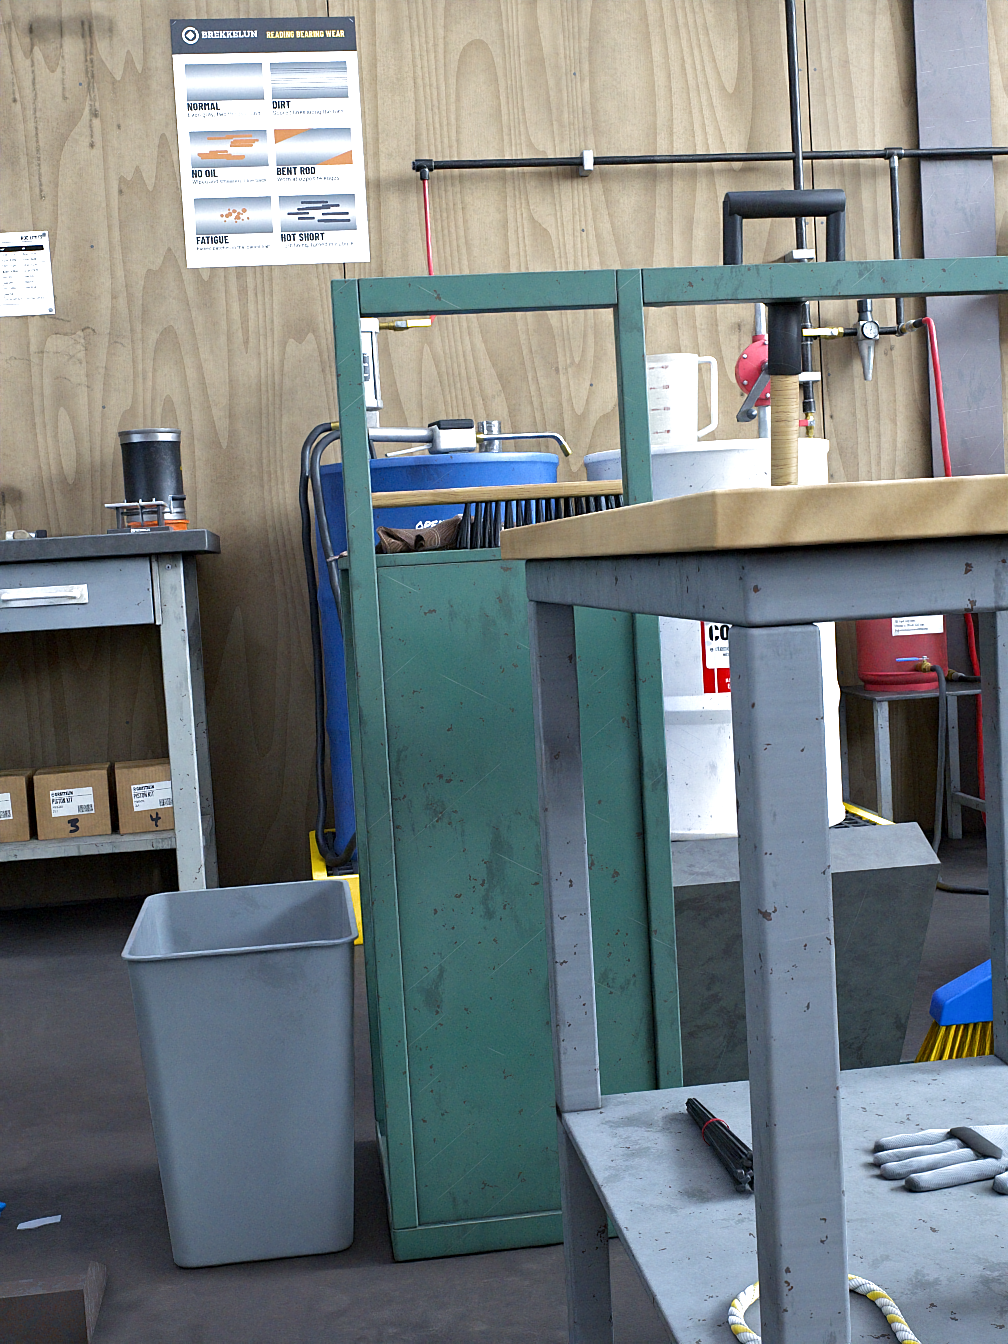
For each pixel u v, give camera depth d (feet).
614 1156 4.720
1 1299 5.437
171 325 12.957
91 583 10.955
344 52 12.999
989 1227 4.083
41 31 12.683
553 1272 5.905
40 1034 9.432
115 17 12.751
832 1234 2.749
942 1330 3.568
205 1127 6.032
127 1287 5.982
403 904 5.994
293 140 12.990
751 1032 2.800
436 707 5.964
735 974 6.701
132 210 12.861
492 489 6.213
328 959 6.013
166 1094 5.995
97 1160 7.319
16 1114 8.022
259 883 13.331
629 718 6.064
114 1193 6.912
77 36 12.721
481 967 6.048
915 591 2.697
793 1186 2.734
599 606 3.932
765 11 13.438
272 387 13.094
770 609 2.666
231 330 13.022
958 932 10.573
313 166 13.023
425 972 6.021
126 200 12.850
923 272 6.081
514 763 6.016
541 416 13.400
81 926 12.340
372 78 13.046
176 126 12.866
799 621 2.677
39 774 12.110
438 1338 5.451
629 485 5.983
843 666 13.882
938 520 2.627
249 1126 6.054
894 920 6.667
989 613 5.234
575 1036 5.104
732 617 2.744
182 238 12.926
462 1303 5.699
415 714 5.956
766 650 2.669
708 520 2.605
